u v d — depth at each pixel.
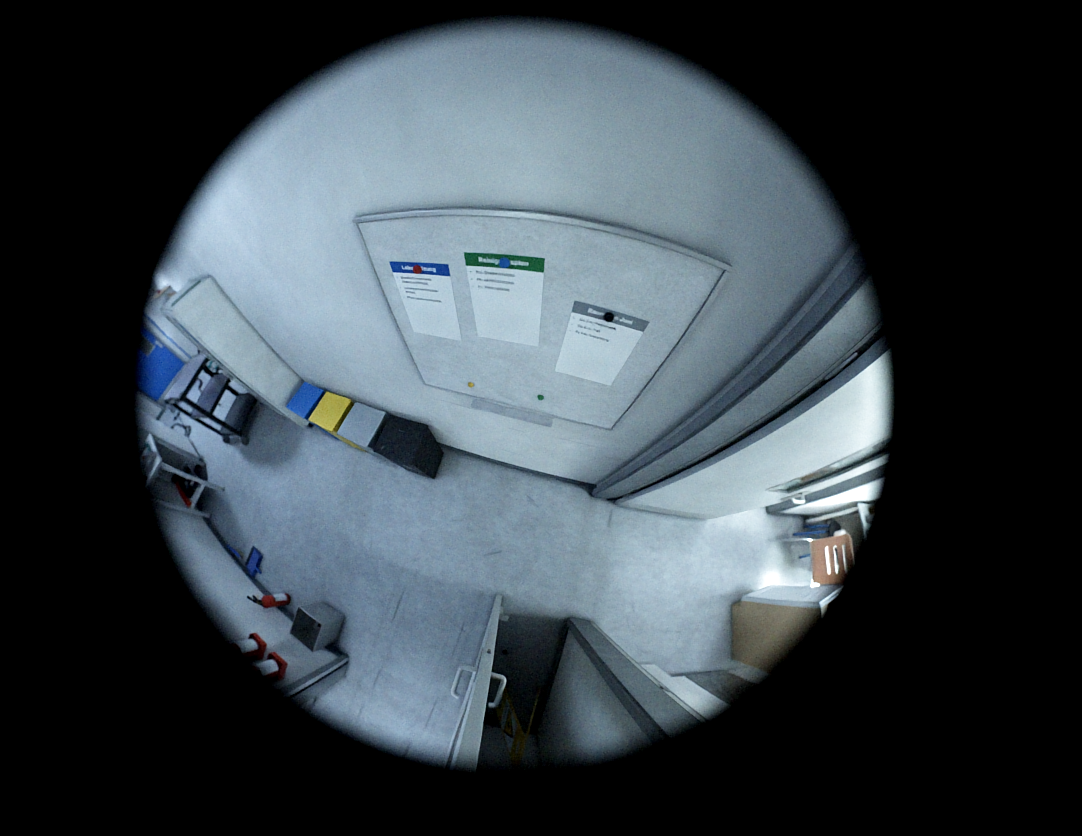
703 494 1.145
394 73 0.200
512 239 0.475
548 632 1.265
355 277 0.689
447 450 2.093
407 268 0.603
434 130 0.304
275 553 1.377
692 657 1.006
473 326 0.742
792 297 0.334
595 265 0.473
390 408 1.701
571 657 0.978
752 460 0.707
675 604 1.299
